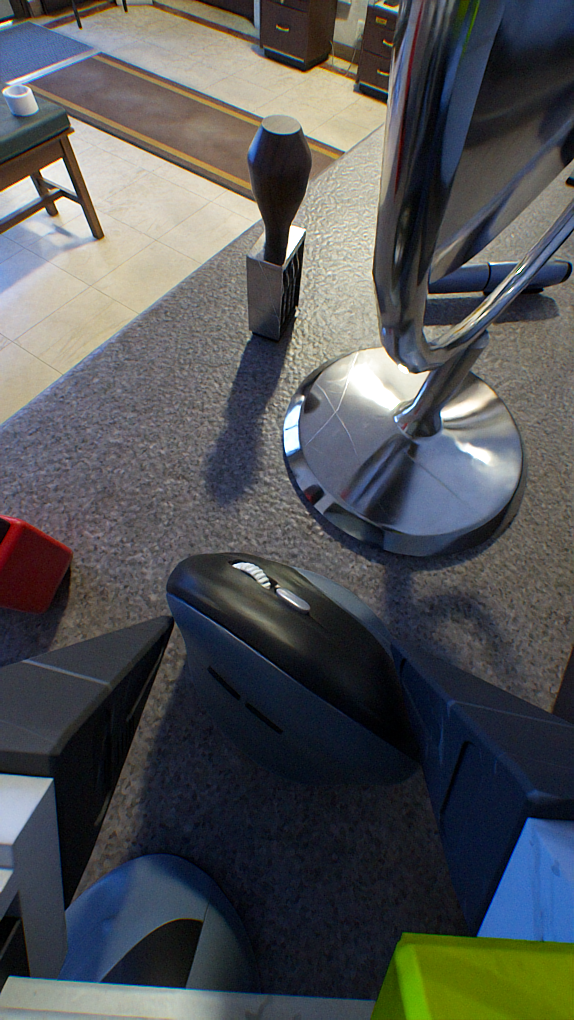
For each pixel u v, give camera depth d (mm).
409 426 174
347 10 2562
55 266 1686
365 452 177
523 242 277
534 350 232
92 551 165
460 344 110
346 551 172
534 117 55
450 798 72
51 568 139
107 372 206
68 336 1524
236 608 90
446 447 178
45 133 1360
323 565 169
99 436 189
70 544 166
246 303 233
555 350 233
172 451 188
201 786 134
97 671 70
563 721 71
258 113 2360
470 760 67
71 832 55
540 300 251
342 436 181
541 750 60
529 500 188
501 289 126
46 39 2622
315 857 127
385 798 135
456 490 173
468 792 66
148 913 96
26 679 64
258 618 88
